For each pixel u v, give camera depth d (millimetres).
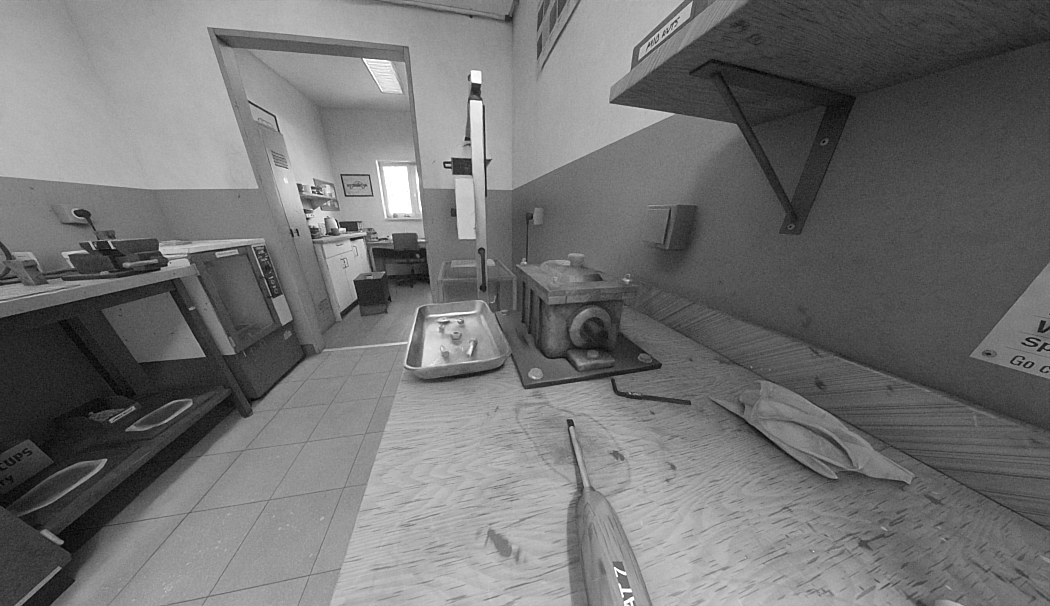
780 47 183
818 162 280
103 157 1187
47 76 1002
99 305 796
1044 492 158
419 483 202
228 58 1291
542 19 1021
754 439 242
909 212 223
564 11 832
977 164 187
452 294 2110
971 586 134
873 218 246
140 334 1186
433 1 1366
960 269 200
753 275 365
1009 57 169
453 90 1560
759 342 341
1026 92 165
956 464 193
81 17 1082
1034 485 162
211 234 1558
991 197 183
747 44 182
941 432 200
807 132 289
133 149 1311
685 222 450
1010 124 172
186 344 1255
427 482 203
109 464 829
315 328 2004
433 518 178
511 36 1511
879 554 152
